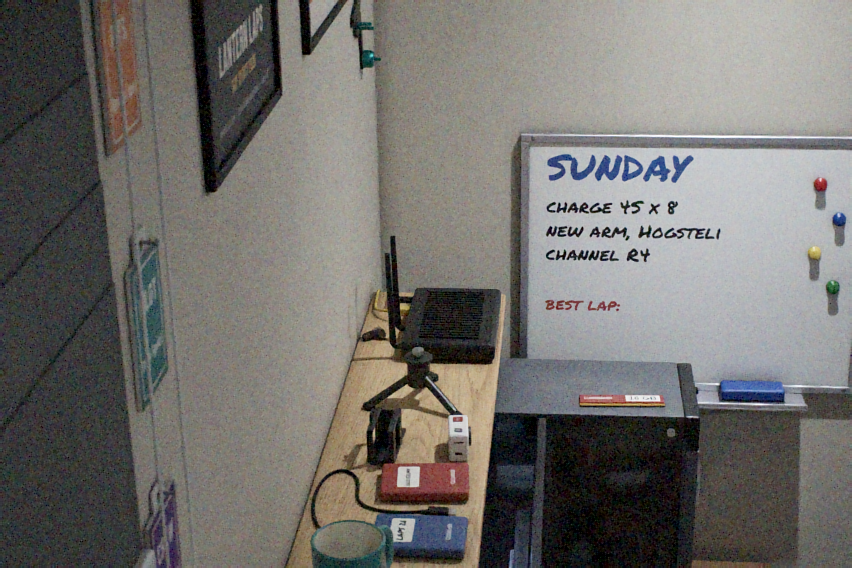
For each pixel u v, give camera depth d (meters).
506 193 2.478
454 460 1.900
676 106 2.394
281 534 1.665
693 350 2.543
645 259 2.488
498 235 2.507
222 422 1.362
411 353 2.045
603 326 2.542
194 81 1.234
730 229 2.454
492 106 2.423
